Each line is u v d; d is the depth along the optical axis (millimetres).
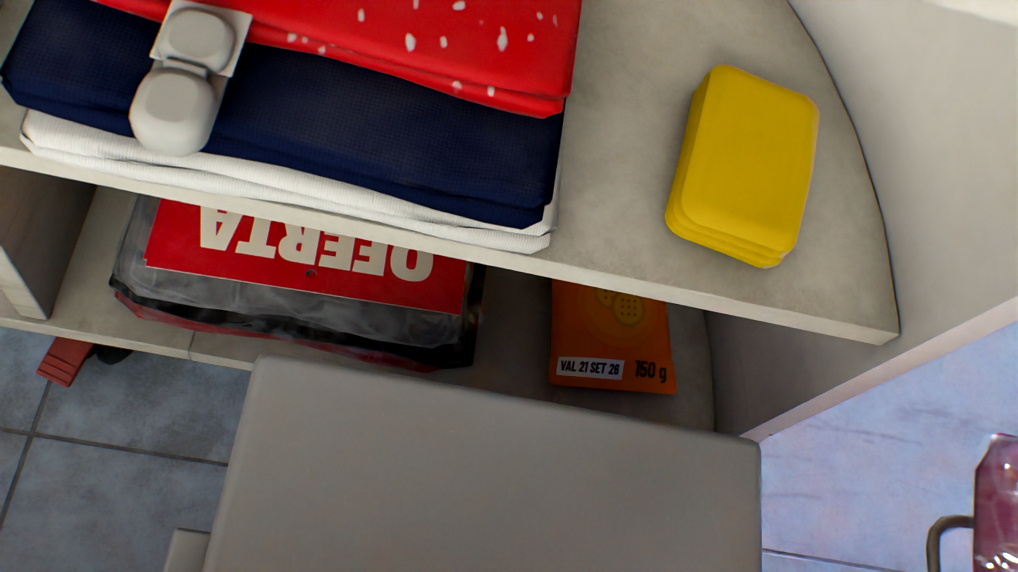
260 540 386
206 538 390
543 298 679
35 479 646
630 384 649
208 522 661
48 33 368
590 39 502
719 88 472
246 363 609
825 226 488
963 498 819
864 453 814
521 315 669
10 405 662
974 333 435
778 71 526
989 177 425
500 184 392
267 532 388
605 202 460
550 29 404
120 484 658
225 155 387
